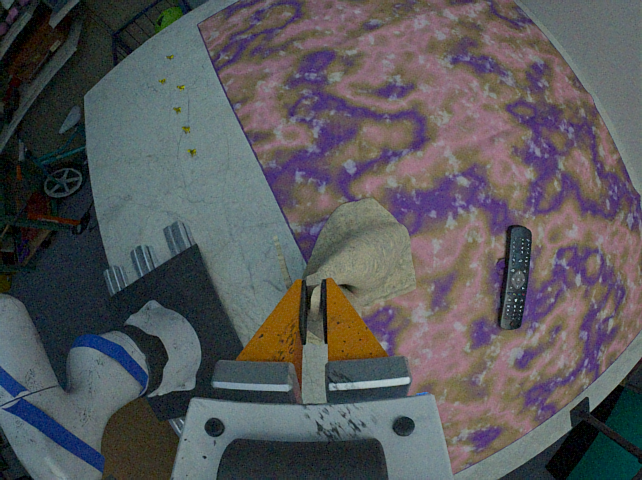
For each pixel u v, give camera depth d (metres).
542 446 0.415
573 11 0.360
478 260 0.480
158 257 0.559
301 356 0.125
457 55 0.513
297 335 0.117
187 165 0.567
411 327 0.487
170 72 0.601
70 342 1.617
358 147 0.524
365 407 0.077
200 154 0.565
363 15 0.548
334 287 0.141
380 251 0.270
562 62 0.477
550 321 0.448
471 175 0.493
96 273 1.608
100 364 0.269
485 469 0.432
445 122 0.506
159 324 0.437
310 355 0.505
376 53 0.535
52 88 1.055
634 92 0.323
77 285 1.632
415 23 0.527
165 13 1.055
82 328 1.603
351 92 0.534
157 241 0.562
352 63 0.539
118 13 0.963
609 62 0.353
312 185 0.528
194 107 0.578
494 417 0.445
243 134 0.555
